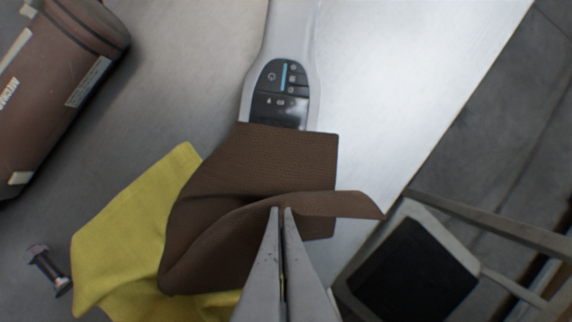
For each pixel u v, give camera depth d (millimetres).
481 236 1204
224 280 236
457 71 302
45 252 291
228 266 227
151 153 298
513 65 1191
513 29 303
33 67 229
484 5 301
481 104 1192
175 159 291
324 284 305
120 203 297
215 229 223
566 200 1209
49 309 300
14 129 235
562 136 1202
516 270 1211
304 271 135
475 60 303
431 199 823
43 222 298
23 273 299
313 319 115
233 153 244
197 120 299
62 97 247
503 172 1200
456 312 1210
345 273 1044
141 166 299
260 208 190
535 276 1214
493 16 302
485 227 591
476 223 618
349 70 300
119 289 298
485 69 303
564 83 1197
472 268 1053
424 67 302
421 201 871
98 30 237
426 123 303
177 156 290
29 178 271
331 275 305
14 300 299
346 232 304
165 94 297
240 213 205
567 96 1199
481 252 1206
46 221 298
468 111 1191
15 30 292
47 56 230
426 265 947
